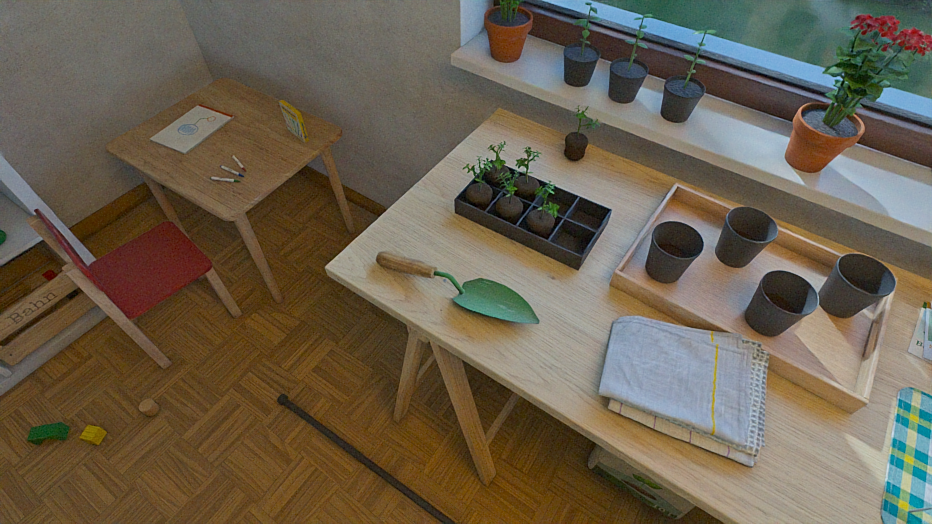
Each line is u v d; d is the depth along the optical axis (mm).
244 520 1333
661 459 704
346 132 1784
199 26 1887
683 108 1012
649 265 884
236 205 1399
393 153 1703
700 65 1082
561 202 1014
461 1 1159
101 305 1323
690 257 873
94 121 1794
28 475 1399
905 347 820
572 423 744
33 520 1329
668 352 777
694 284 889
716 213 986
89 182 1873
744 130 1033
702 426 694
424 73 1373
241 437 1471
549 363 796
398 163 1725
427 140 1553
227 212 1382
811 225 1024
